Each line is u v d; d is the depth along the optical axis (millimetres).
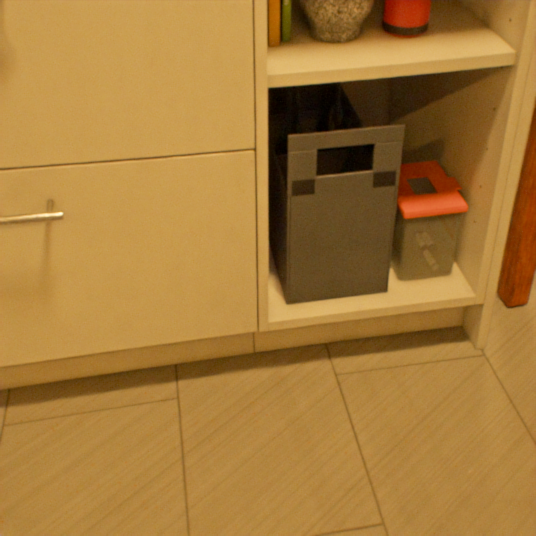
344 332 1435
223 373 1379
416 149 1607
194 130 1093
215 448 1242
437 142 1485
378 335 1456
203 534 1118
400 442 1256
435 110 1483
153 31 1012
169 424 1283
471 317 1438
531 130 1371
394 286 1384
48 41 994
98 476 1200
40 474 1205
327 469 1210
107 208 1131
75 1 975
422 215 1319
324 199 1240
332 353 1423
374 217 1279
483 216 1304
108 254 1171
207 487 1182
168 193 1137
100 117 1057
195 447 1244
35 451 1241
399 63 1117
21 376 1339
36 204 1106
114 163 1096
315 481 1192
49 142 1062
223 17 1020
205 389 1347
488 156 1266
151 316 1247
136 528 1127
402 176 1409
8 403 1325
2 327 1202
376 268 1336
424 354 1424
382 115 1775
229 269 1230
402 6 1172
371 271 1337
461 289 1379
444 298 1358
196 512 1147
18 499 1170
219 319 1278
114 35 1005
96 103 1046
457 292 1372
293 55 1142
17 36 984
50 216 1072
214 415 1299
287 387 1351
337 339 1441
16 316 1197
